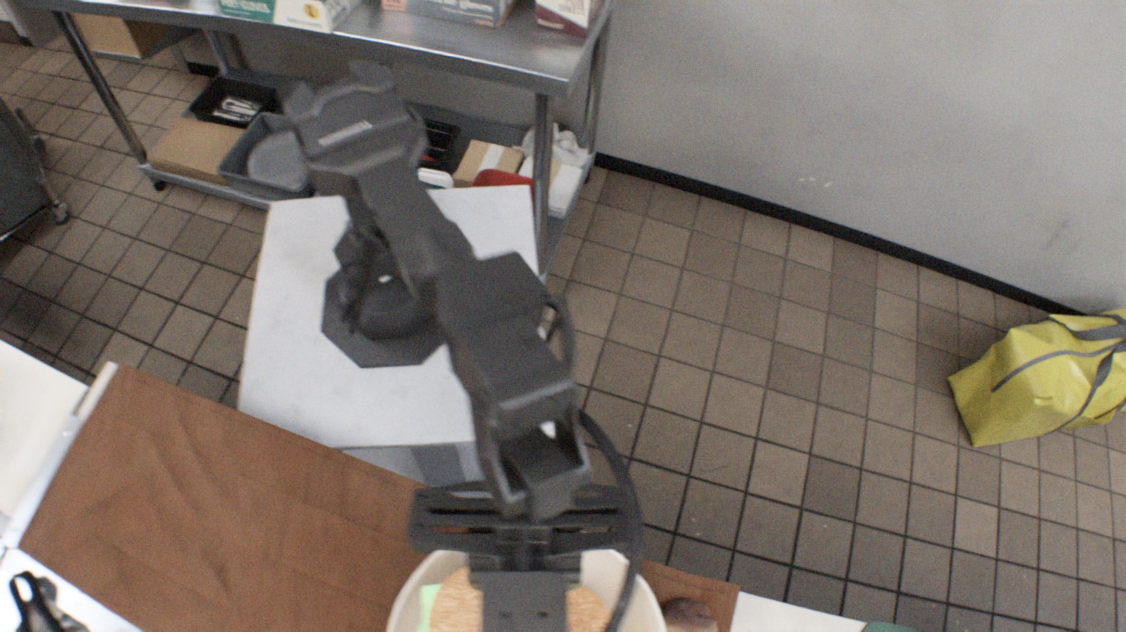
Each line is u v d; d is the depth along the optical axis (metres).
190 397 0.704
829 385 1.790
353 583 0.615
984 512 1.605
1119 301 1.790
